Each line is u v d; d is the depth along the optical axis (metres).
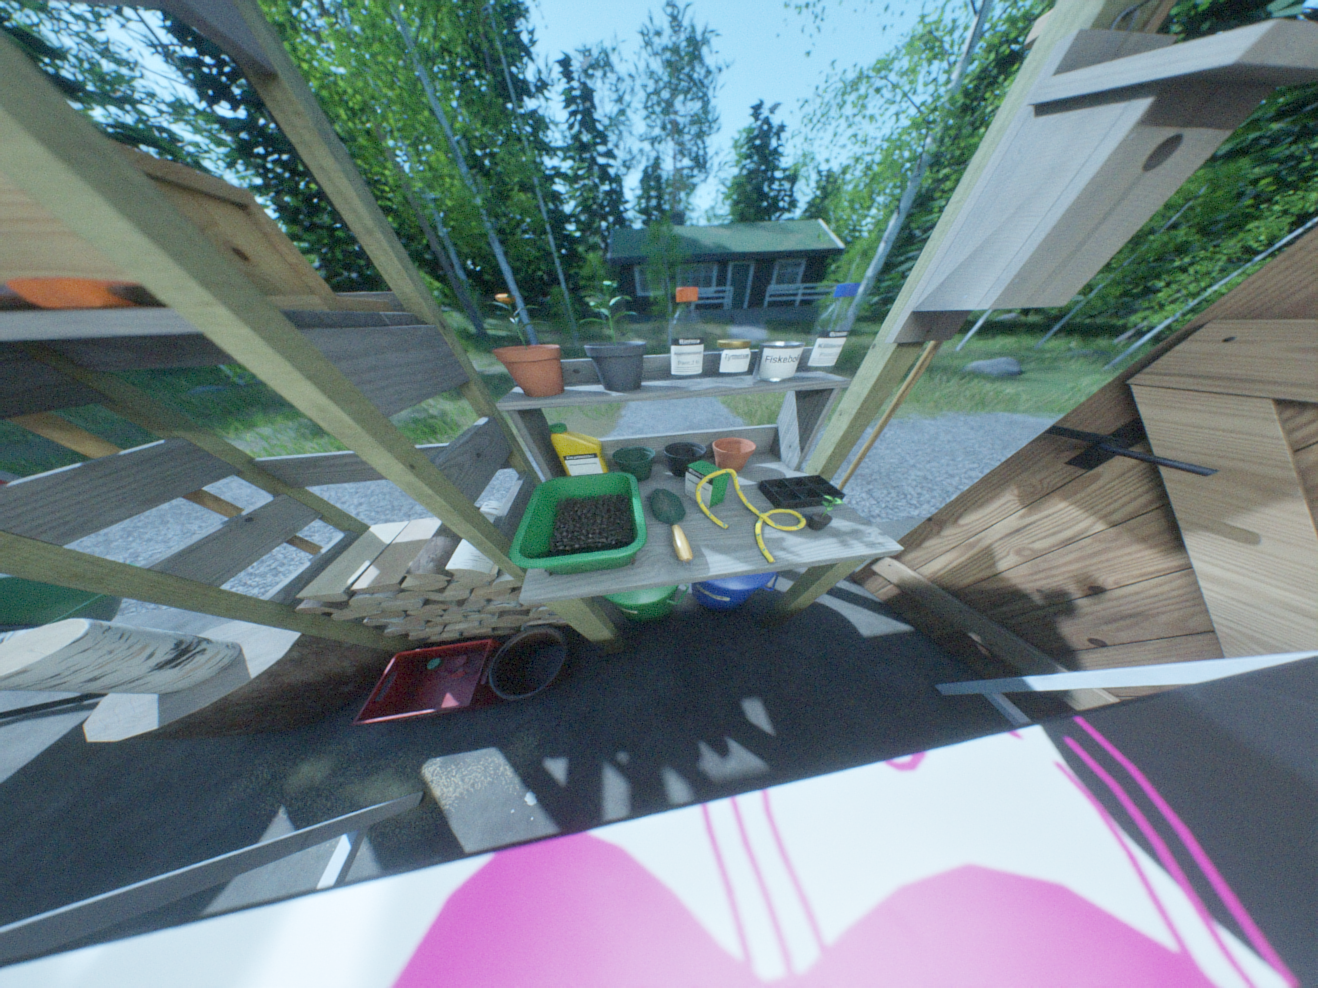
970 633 0.867
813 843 0.198
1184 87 0.270
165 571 0.510
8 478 0.416
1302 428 0.388
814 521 0.533
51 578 0.416
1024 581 0.719
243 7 0.260
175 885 0.362
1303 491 0.396
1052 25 0.340
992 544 0.749
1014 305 0.419
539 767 0.765
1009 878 0.184
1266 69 0.244
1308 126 4.477
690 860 0.194
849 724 0.822
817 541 0.526
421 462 0.378
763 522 0.578
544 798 0.715
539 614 0.945
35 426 0.447
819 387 0.551
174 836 0.681
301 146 0.318
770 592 1.218
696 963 0.163
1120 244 0.373
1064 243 0.363
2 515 0.388
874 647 1.006
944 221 0.477
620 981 0.159
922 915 0.174
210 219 0.303
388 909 0.182
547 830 0.670
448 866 0.195
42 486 0.417
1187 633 0.532
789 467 0.775
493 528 0.529
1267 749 0.231
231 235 0.319
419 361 0.413
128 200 0.174
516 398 0.506
